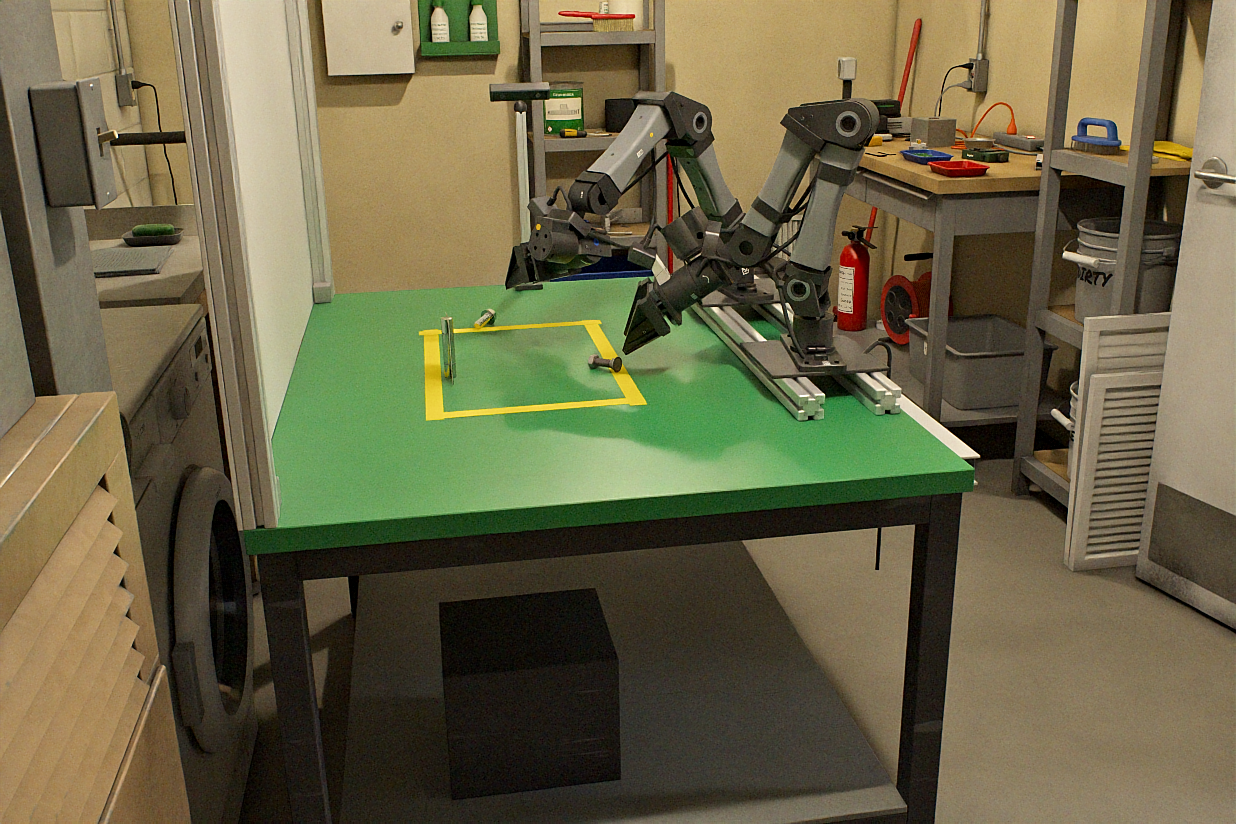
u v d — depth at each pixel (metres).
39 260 1.032
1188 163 2.791
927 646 1.653
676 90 4.777
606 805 1.752
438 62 4.590
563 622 1.845
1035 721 2.337
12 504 0.794
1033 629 2.676
